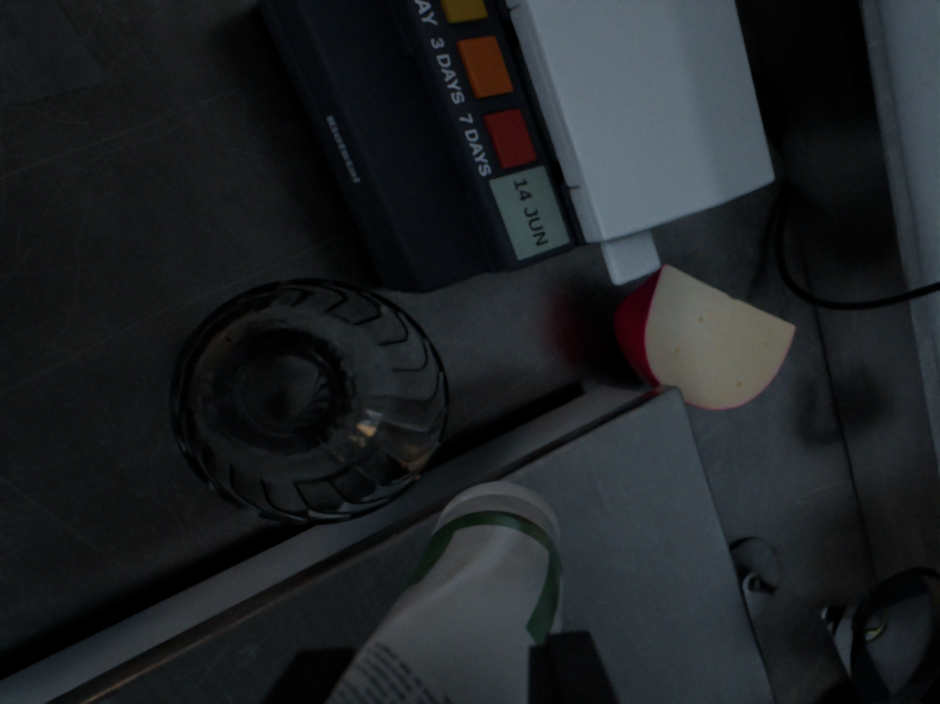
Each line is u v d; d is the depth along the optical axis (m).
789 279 0.618
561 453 0.413
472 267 0.408
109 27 0.343
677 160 0.417
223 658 0.321
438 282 0.398
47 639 0.359
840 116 0.565
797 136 0.599
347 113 0.360
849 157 0.576
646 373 0.498
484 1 0.367
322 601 0.343
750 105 0.453
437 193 0.391
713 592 0.502
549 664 0.092
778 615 0.696
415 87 0.377
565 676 0.085
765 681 0.548
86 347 0.353
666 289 0.490
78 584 0.363
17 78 0.326
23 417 0.342
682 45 0.405
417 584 0.113
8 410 0.339
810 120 0.584
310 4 0.343
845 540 0.745
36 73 0.330
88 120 0.343
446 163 0.392
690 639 0.494
